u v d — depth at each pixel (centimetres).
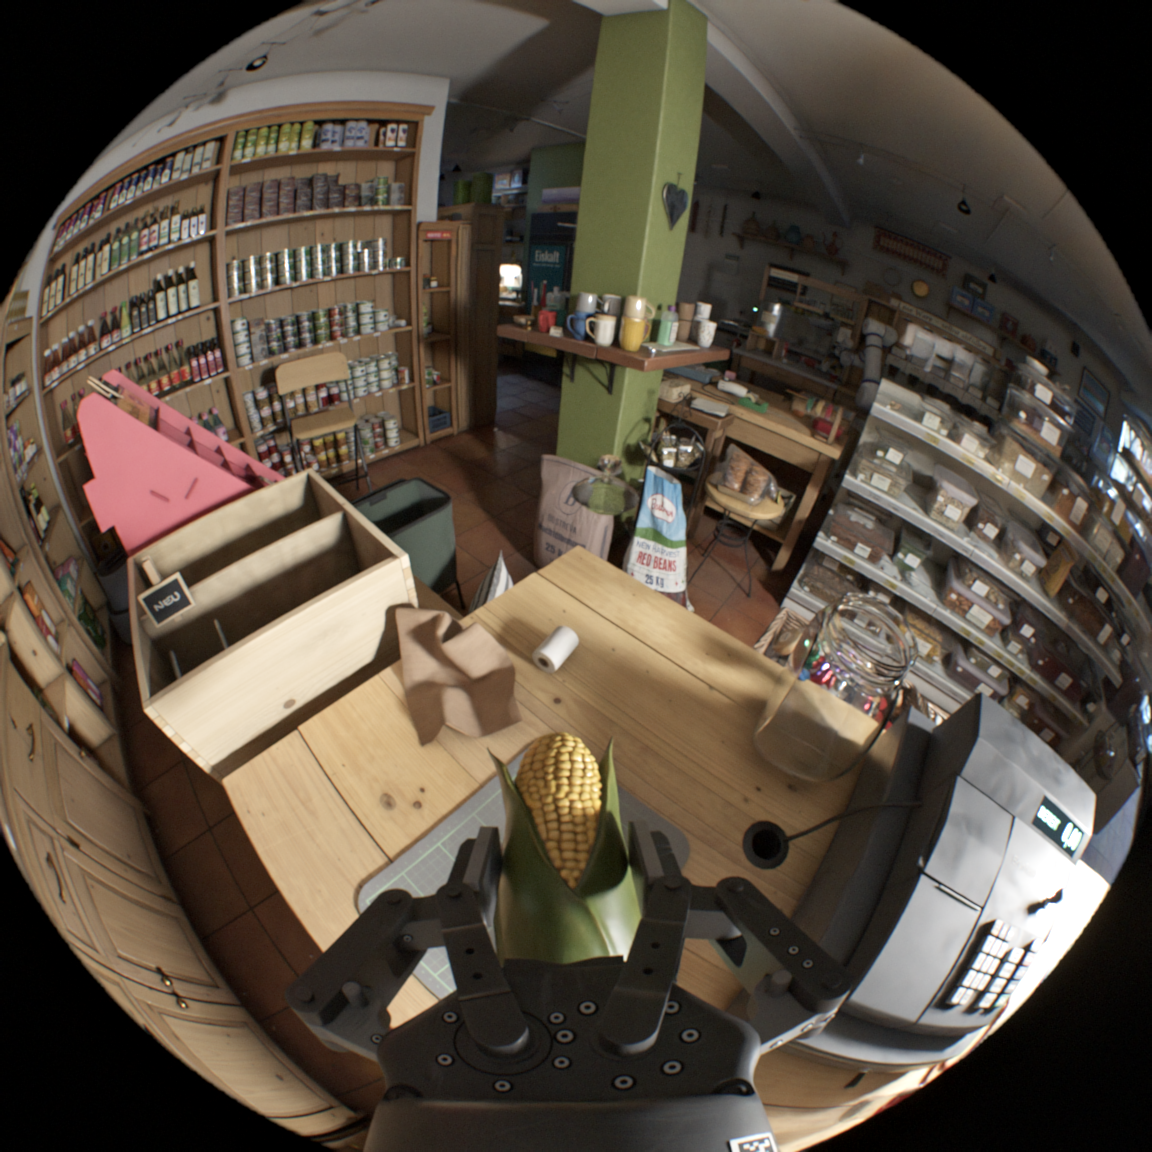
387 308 256.5
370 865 33.9
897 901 20.9
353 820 37.3
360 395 255.4
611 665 57.7
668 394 197.1
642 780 45.0
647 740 49.1
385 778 41.8
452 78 155.7
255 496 61.2
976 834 21.0
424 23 67.0
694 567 226.8
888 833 29.1
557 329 153.0
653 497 170.1
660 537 175.0
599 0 48.2
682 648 61.1
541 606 65.3
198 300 137.9
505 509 253.7
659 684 55.8
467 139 317.5
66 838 26.9
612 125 107.3
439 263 255.1
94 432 36.0
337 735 44.7
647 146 106.6
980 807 22.9
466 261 254.2
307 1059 40.7
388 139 155.7
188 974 35.7
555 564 73.3
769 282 484.5
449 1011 5.9
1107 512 67.8
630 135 106.8
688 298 576.7
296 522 70.4
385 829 37.3
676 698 54.2
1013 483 102.5
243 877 85.1
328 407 239.2
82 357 91.4
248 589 51.8
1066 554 96.3
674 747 48.5
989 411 226.5
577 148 335.8
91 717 83.6
